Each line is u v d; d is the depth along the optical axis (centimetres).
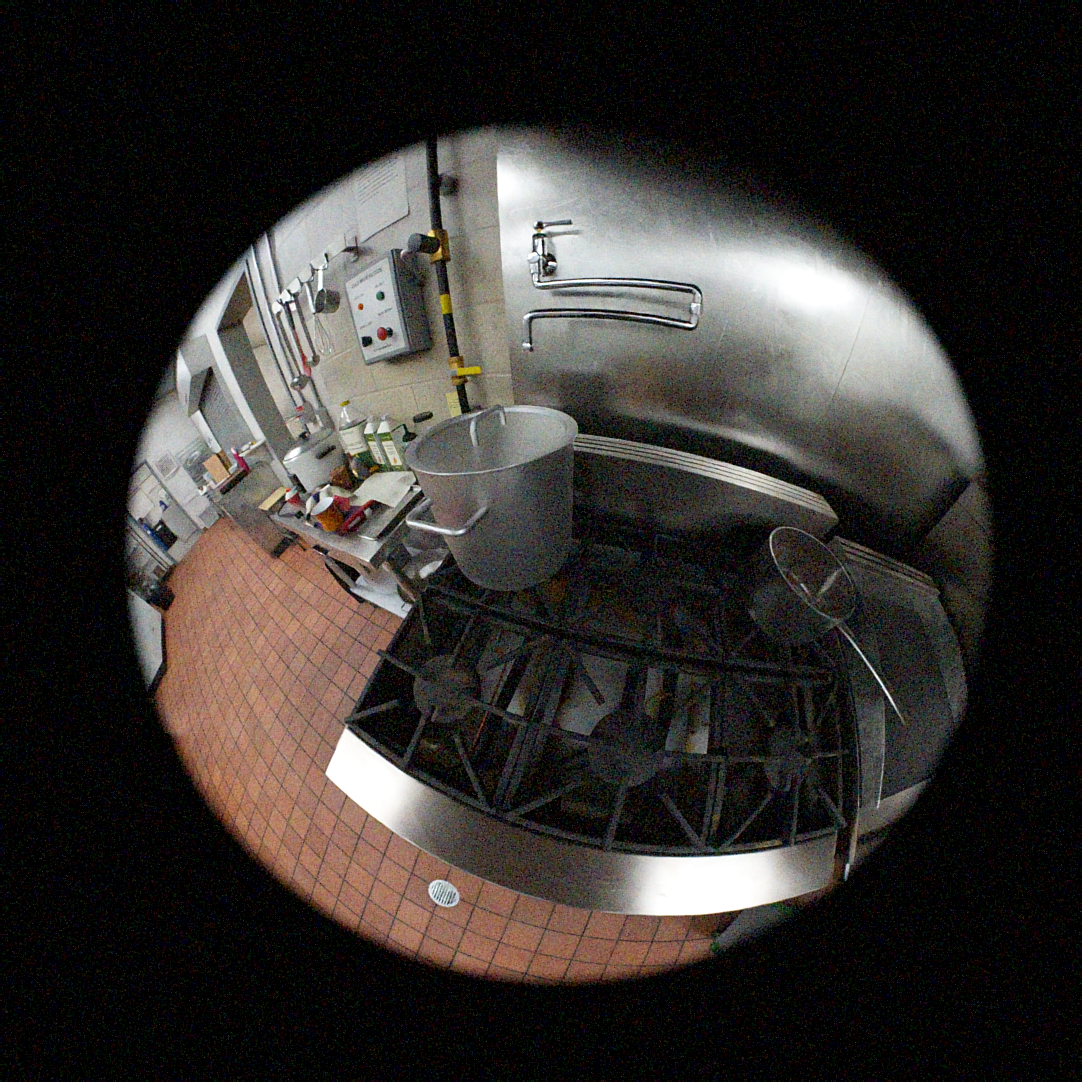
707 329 35.5
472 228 26.5
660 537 55.6
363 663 111.9
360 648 117.9
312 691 94.4
